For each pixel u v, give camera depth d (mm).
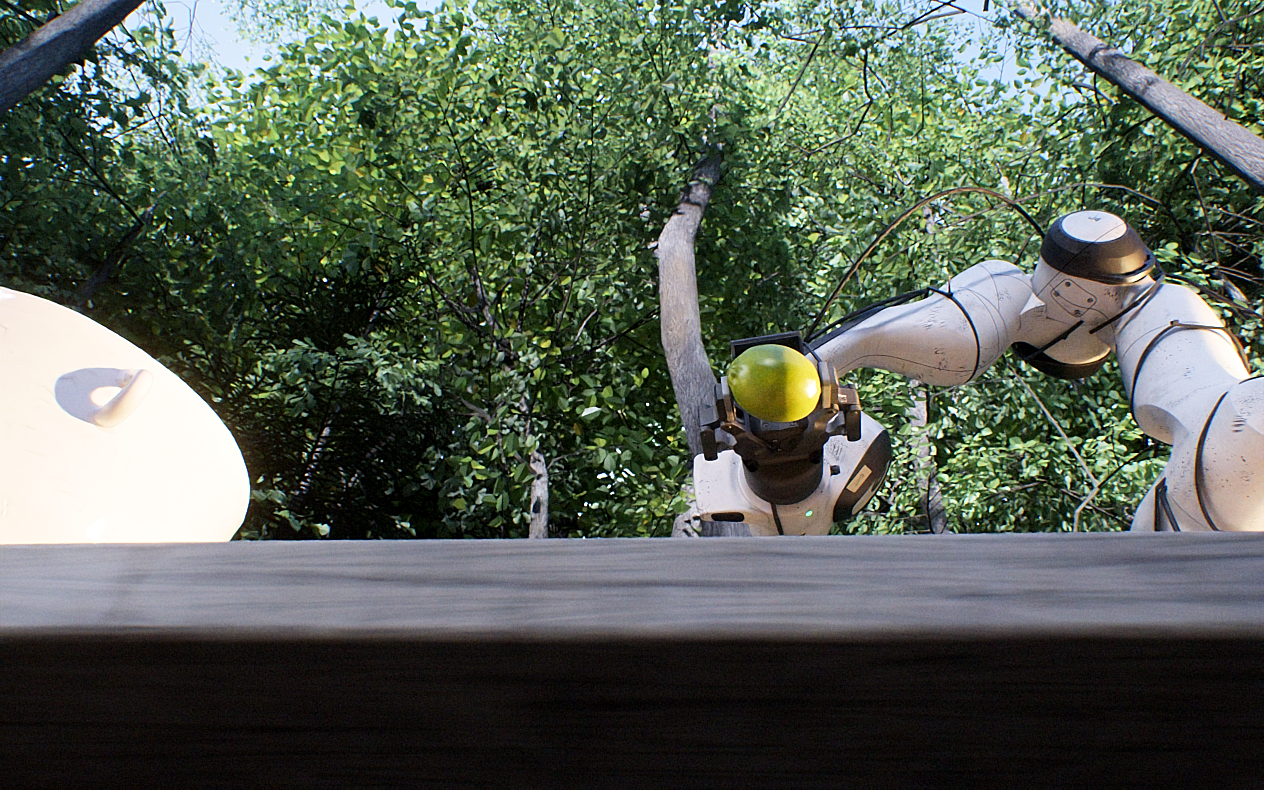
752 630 251
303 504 5592
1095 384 7355
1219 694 264
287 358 4801
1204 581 253
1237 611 245
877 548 269
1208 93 6508
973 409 6755
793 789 326
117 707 295
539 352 9240
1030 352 1062
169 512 561
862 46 7008
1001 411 6858
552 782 328
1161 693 264
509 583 267
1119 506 6384
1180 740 287
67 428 509
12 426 490
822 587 260
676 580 265
